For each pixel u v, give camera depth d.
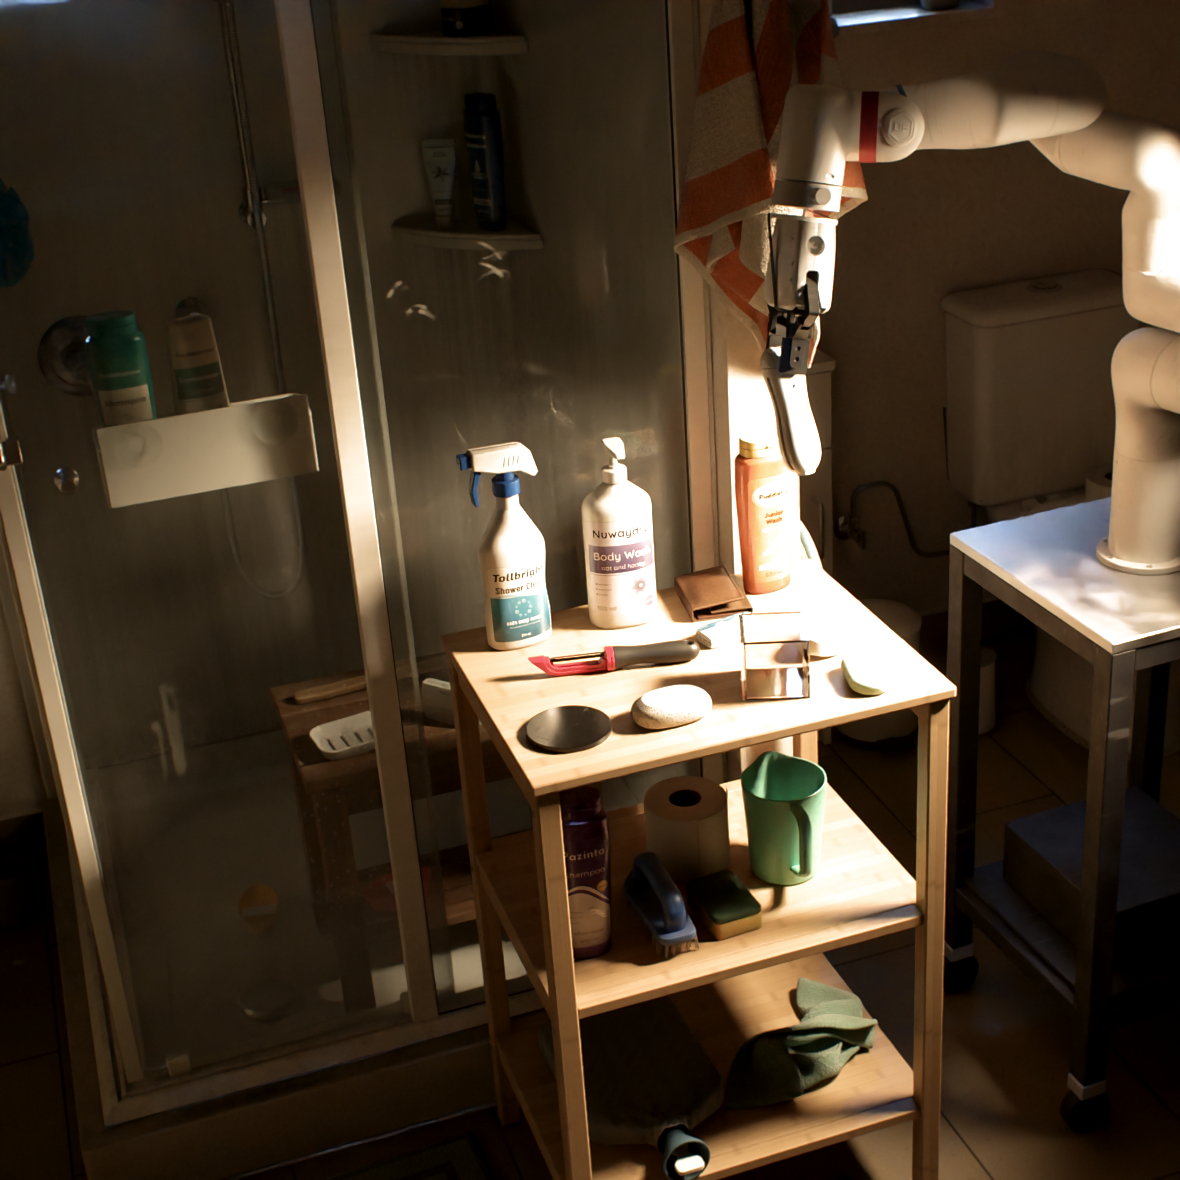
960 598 2.549
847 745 3.562
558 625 2.322
